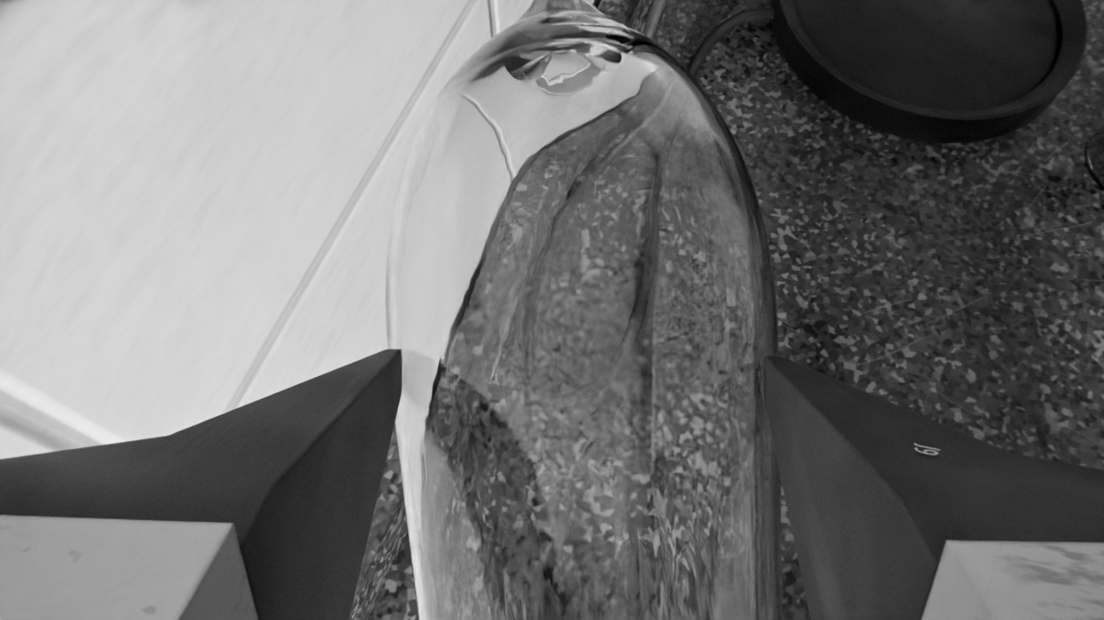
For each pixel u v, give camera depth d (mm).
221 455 80
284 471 76
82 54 125
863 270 403
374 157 240
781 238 411
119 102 136
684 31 473
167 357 174
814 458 98
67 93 125
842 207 419
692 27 474
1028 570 60
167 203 157
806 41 442
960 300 395
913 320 391
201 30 150
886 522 75
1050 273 402
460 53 277
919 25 454
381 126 237
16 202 123
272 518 73
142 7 134
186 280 172
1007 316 391
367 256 260
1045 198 421
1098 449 362
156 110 146
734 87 454
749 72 459
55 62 121
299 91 189
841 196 422
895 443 86
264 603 71
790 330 389
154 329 167
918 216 417
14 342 132
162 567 60
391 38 224
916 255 406
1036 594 58
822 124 443
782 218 416
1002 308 393
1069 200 421
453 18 261
